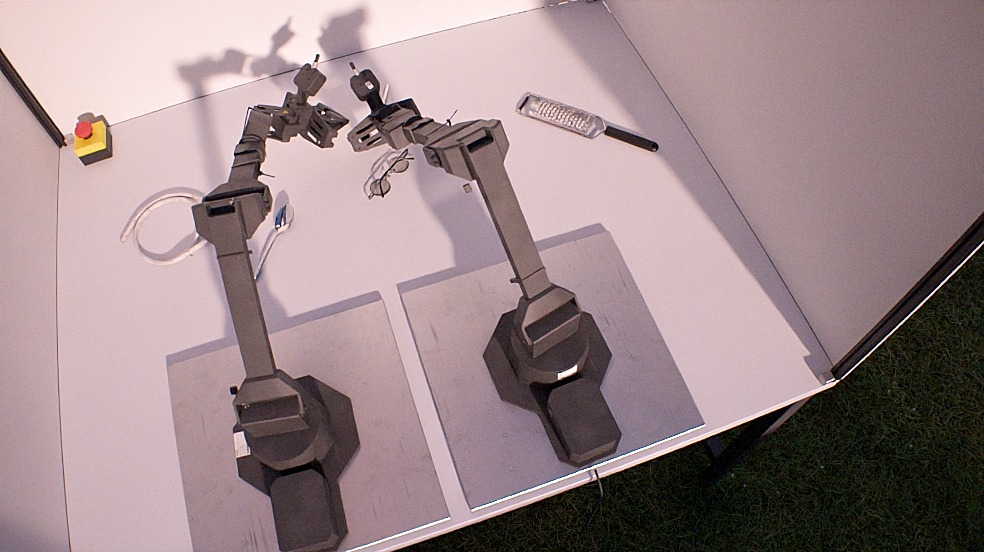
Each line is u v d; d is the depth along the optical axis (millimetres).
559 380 1107
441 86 1511
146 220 1343
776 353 1189
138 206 1361
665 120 1457
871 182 943
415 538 1043
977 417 1967
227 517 1045
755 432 1452
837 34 911
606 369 1157
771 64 1088
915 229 882
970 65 707
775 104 1114
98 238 1324
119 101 1433
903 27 788
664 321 1223
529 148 1420
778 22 1032
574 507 1872
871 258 993
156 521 1050
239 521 1042
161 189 1382
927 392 2026
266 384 972
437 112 1472
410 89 1508
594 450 1050
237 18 1378
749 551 1811
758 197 1259
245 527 1038
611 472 1109
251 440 1025
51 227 1313
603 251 1282
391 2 1485
